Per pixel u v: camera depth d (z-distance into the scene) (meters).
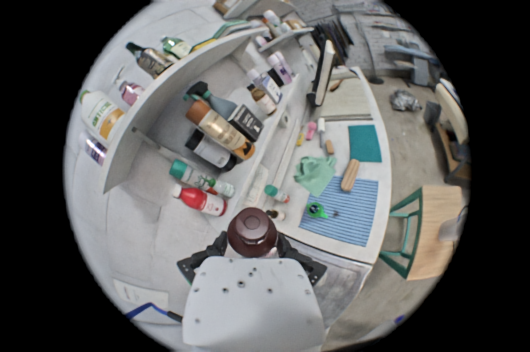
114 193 0.132
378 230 0.285
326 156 0.599
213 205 0.266
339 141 0.584
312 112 0.946
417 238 0.133
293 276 0.070
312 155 0.660
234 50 0.325
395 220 0.641
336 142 0.594
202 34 0.218
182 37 0.166
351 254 0.310
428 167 0.451
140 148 0.205
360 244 0.308
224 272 0.068
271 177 0.659
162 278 0.204
